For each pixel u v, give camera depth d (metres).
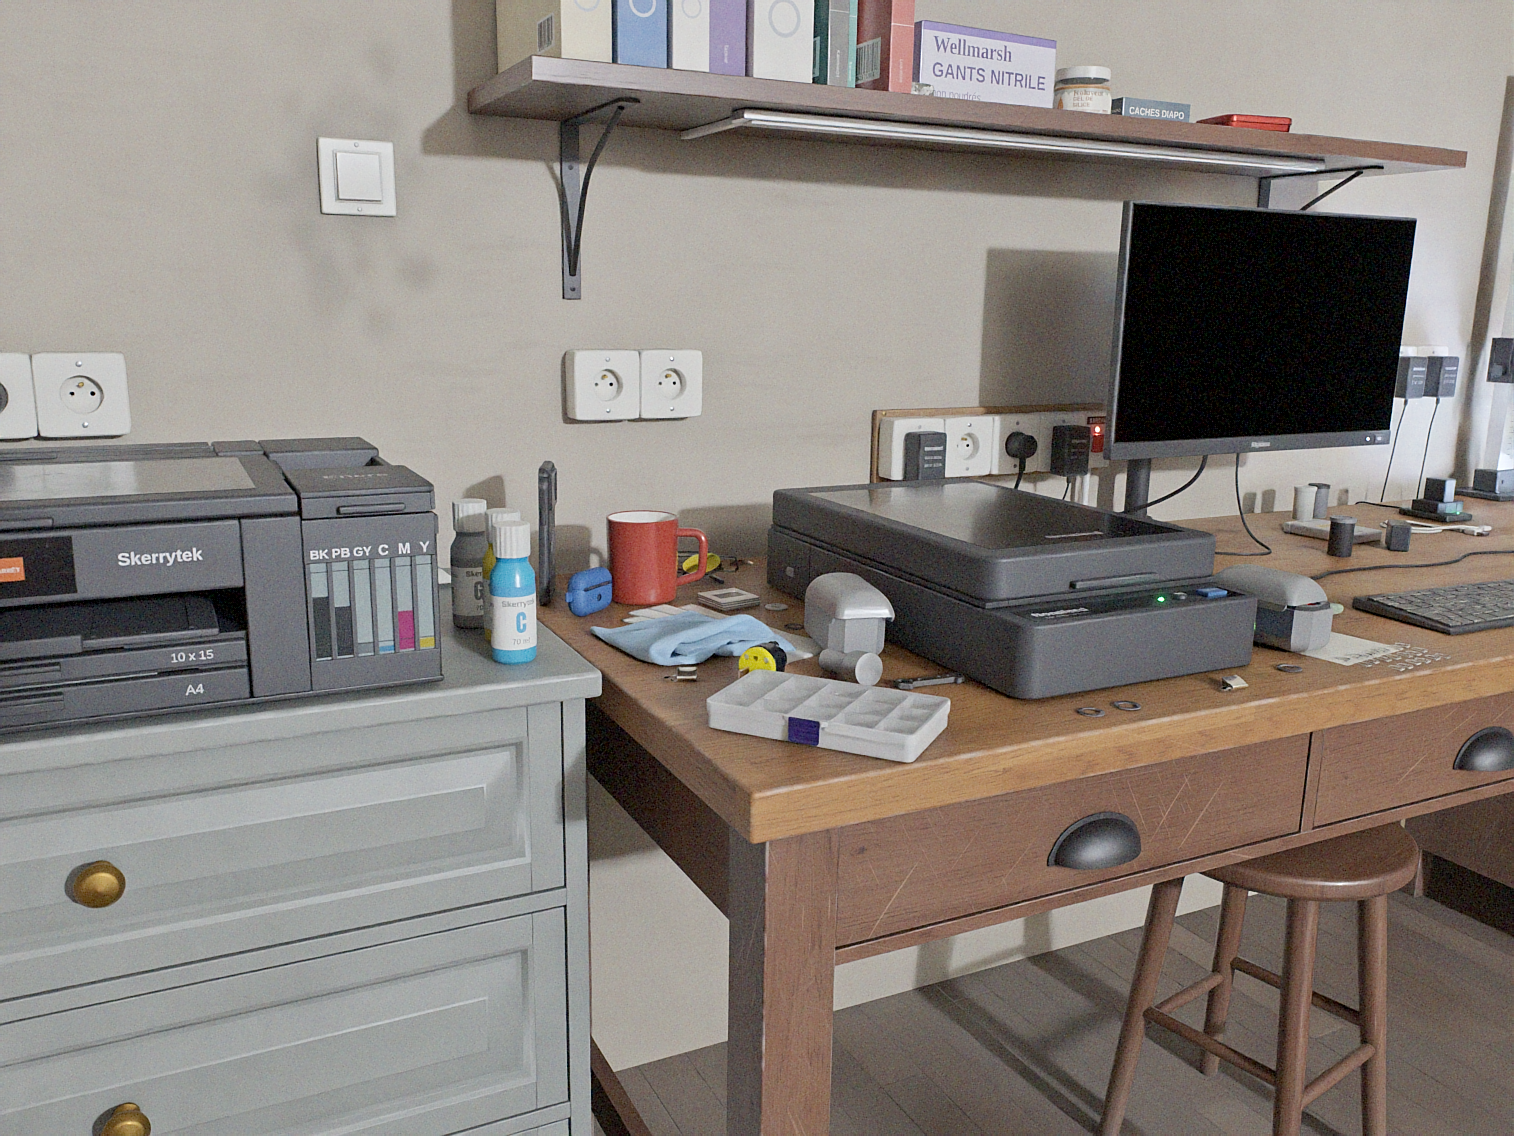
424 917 1.042
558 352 1.492
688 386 1.537
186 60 1.258
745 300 1.588
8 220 1.218
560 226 1.463
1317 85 1.954
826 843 0.930
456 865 1.052
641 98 1.260
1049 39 1.714
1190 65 1.834
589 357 1.473
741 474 1.636
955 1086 1.714
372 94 1.342
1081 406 1.854
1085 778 1.047
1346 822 1.219
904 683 1.079
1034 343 1.808
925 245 1.692
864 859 0.958
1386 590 1.488
